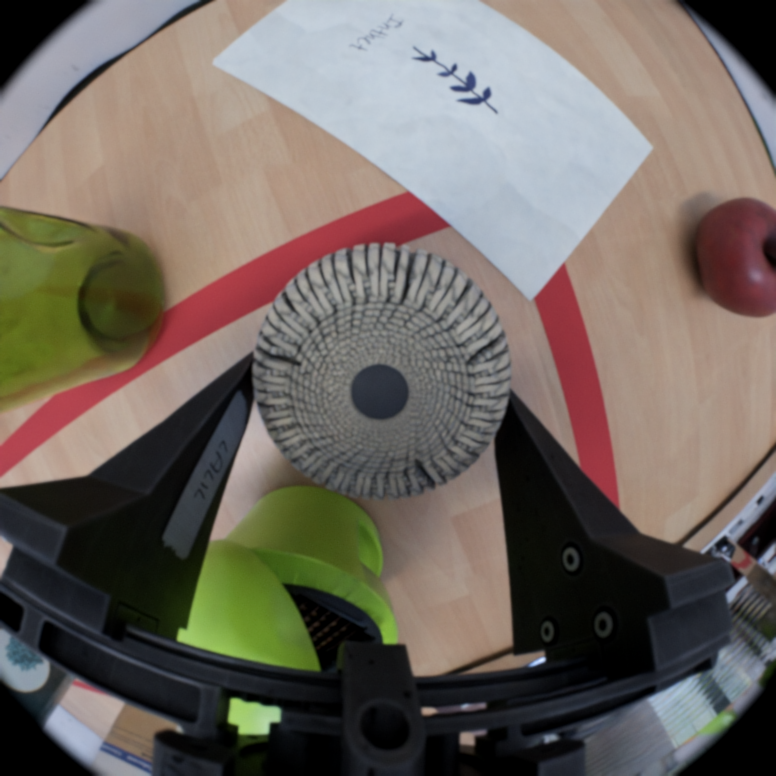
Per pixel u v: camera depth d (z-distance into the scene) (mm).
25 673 157
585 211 142
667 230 143
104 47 100
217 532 179
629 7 103
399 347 83
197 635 82
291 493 162
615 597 52
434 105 132
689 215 140
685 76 115
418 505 174
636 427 166
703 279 132
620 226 144
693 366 159
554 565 73
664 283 149
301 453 91
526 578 83
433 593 188
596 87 124
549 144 135
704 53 105
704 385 161
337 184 142
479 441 91
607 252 147
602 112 128
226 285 151
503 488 101
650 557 50
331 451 90
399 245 148
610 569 55
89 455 171
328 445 90
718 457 172
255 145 136
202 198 142
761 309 102
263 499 165
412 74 127
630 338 156
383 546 180
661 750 117
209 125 133
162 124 131
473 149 136
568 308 153
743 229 93
